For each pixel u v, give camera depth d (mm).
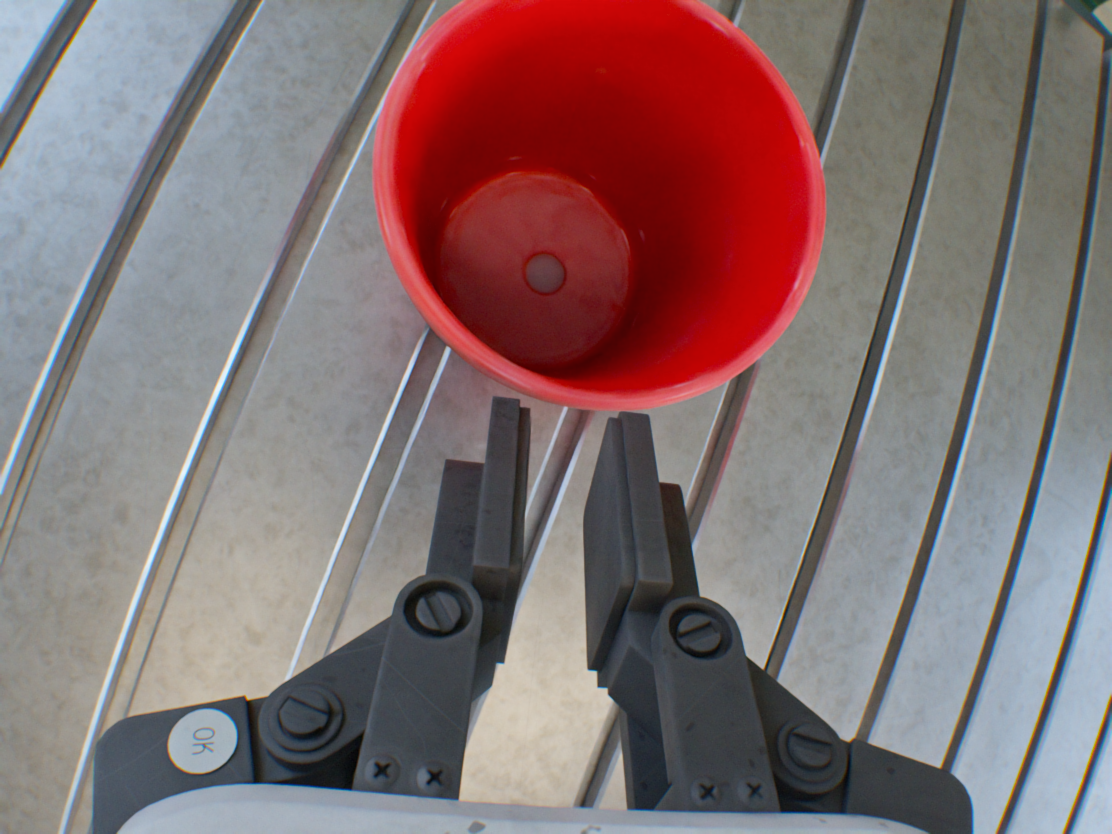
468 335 143
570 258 240
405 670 85
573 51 177
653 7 160
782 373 267
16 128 214
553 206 239
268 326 235
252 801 64
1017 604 295
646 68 181
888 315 287
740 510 261
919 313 285
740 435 262
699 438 258
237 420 220
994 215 299
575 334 240
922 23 294
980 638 289
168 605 213
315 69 229
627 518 108
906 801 86
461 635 90
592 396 149
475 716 236
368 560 229
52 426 206
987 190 299
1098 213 319
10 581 200
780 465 266
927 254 288
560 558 244
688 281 212
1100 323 315
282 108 226
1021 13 313
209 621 216
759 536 263
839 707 270
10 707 198
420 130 160
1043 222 307
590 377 197
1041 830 299
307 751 80
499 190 235
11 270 203
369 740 77
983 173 299
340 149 242
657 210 226
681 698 87
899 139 287
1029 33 314
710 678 90
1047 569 300
